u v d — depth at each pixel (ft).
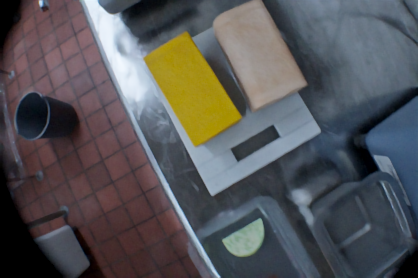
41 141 4.305
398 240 0.998
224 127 1.024
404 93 1.366
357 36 1.426
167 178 1.315
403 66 1.393
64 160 4.243
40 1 0.670
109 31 1.456
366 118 1.347
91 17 1.476
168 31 1.447
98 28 1.462
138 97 1.387
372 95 1.367
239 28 1.102
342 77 1.387
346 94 1.371
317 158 1.318
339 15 1.449
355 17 1.446
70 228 3.759
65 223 4.056
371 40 1.421
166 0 1.481
